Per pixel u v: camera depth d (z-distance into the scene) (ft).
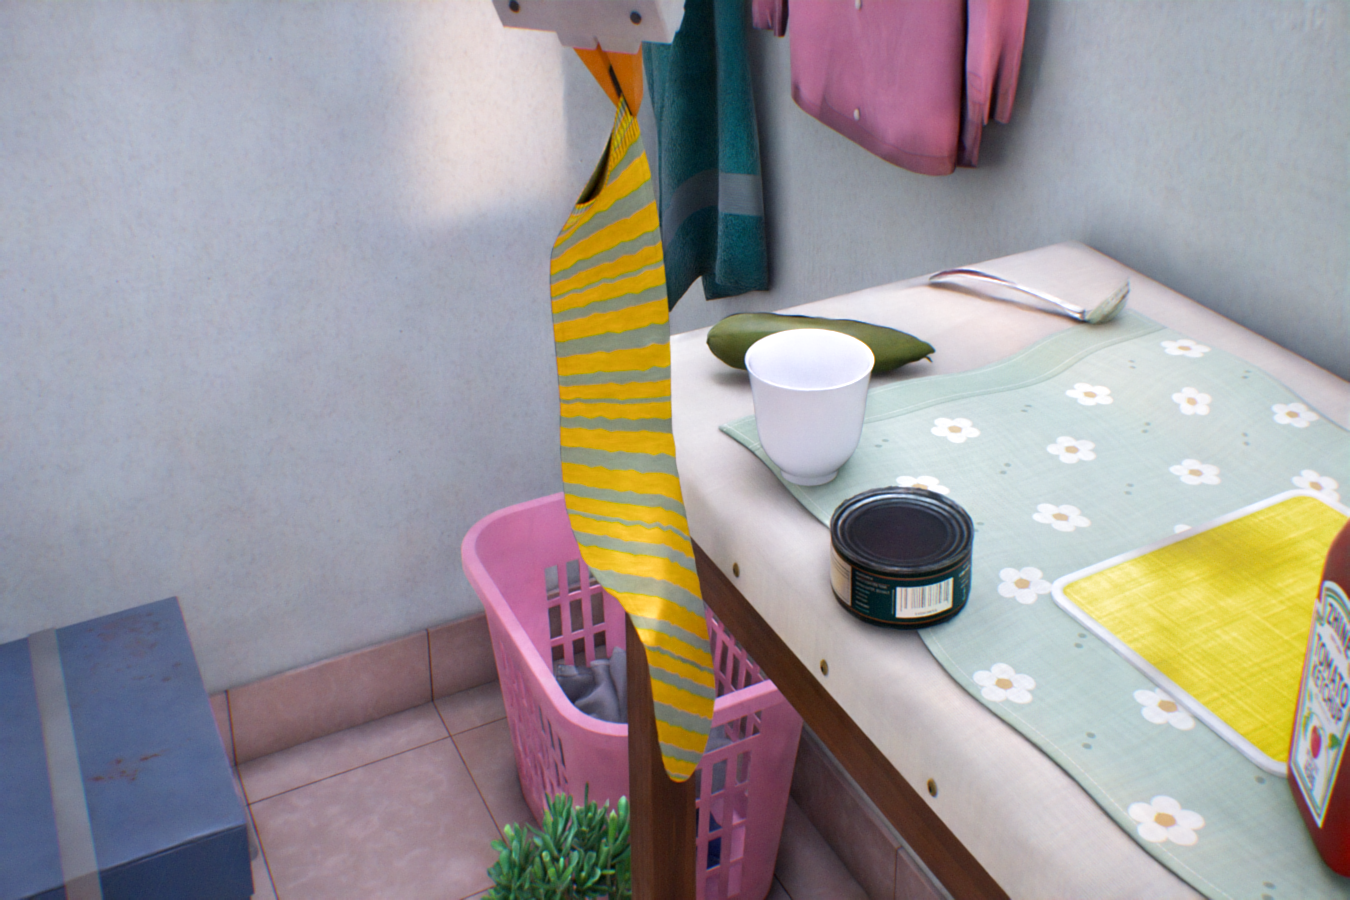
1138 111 4.285
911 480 3.282
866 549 2.833
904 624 2.790
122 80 6.107
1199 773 2.455
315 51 6.430
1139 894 2.242
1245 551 3.003
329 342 6.840
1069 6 4.481
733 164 6.188
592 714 6.621
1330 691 2.239
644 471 3.076
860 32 5.183
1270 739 2.509
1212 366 3.748
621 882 5.152
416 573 7.395
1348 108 3.637
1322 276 3.784
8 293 6.143
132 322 6.407
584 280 2.951
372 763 7.212
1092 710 2.597
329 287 6.764
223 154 6.378
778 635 3.311
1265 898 2.215
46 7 5.900
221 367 6.642
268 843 6.753
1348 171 3.665
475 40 6.743
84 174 6.145
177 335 6.512
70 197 6.146
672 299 6.661
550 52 6.925
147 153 6.234
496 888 5.174
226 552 6.906
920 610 2.781
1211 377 3.698
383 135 6.675
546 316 7.313
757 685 5.813
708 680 3.398
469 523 7.451
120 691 5.719
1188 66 4.086
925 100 4.839
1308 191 3.783
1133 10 4.242
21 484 6.390
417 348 7.048
